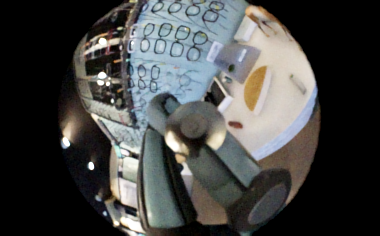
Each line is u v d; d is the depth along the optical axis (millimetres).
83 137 497
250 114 187
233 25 173
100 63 575
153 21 170
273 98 116
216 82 390
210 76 422
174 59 351
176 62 364
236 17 123
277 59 79
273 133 108
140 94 506
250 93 167
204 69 392
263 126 139
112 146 1481
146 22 164
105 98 1070
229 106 289
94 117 772
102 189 557
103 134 1134
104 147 1144
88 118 646
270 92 125
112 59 828
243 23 127
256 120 163
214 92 380
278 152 379
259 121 153
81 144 417
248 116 193
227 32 217
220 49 255
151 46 283
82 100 406
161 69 389
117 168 1294
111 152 1410
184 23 201
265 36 79
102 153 1033
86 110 546
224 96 294
